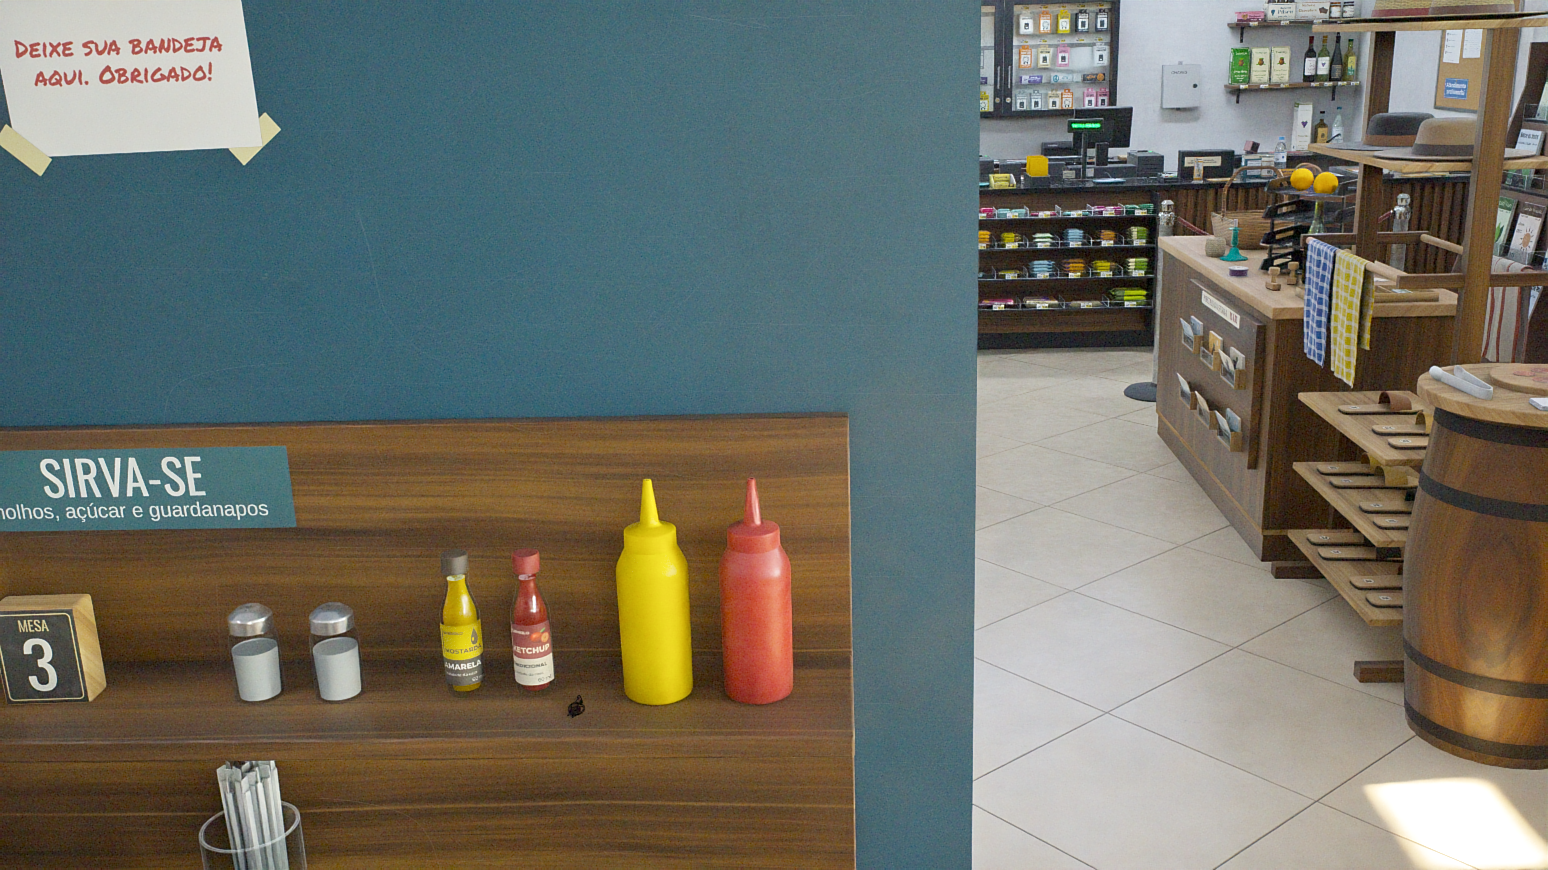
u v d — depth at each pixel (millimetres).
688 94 1127
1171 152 9606
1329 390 4503
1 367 1219
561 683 1198
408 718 1144
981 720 3669
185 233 1178
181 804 1312
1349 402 4233
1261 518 4641
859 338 1177
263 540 1232
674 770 1278
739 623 1126
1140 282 7797
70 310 1202
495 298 1182
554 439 1194
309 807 1306
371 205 1164
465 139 1146
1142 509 5237
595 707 1152
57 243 1186
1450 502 3286
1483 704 3327
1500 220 6823
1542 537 3162
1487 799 3226
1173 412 5848
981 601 4437
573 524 1215
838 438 1182
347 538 1228
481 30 1121
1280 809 3210
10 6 1132
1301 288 4581
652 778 1281
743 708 1142
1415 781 3311
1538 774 3325
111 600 1256
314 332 1198
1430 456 3373
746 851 1298
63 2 1129
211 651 1265
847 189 1143
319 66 1134
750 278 1167
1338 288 3974
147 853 1328
